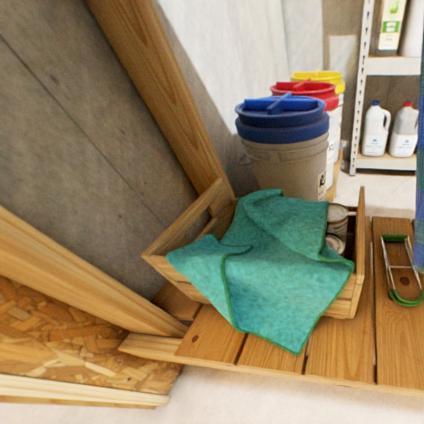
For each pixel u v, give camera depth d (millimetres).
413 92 1134
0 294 245
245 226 399
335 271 268
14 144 244
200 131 420
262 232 392
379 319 385
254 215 381
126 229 377
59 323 299
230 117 652
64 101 282
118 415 494
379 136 1134
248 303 349
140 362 430
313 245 310
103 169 334
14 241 198
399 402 503
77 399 327
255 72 777
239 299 343
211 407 502
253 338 365
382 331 370
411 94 1142
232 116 662
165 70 339
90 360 342
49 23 262
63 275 235
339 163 1236
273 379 541
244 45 689
